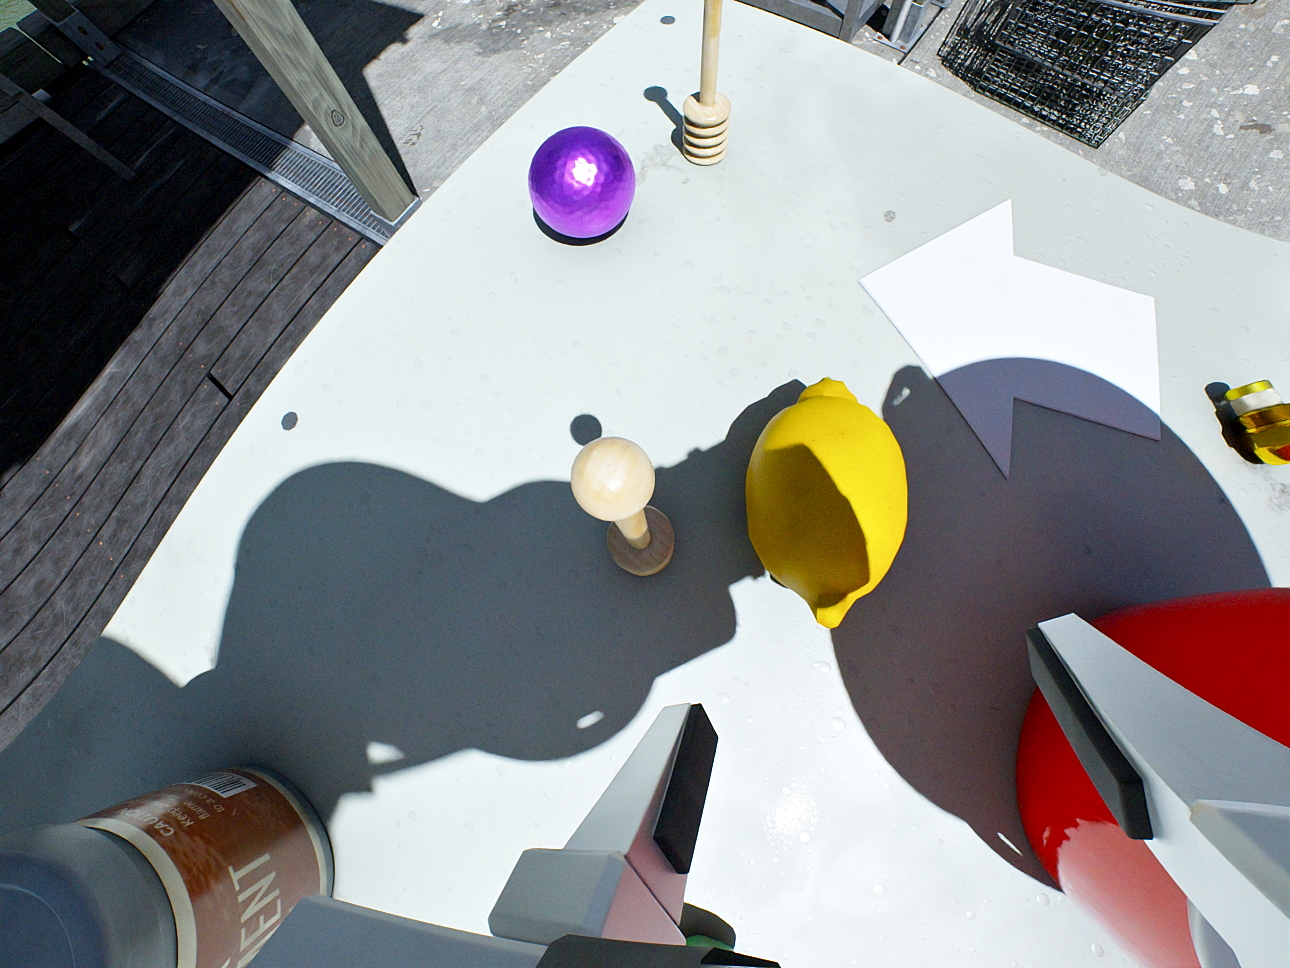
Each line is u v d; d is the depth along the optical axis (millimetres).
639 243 204
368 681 172
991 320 182
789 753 155
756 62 226
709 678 163
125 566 1131
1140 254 185
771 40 230
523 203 215
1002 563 163
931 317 185
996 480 169
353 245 1291
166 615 185
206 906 108
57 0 1553
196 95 1579
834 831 148
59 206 1503
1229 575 152
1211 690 90
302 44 731
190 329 1289
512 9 1495
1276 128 1141
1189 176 1131
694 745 74
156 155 1515
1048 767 128
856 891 142
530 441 188
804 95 218
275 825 141
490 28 1477
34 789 172
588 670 167
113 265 1401
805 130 213
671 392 188
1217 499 159
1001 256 189
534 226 211
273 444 198
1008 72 1157
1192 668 97
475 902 151
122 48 1695
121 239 1427
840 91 218
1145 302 179
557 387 192
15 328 1380
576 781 159
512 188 218
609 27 1422
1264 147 1131
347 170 1005
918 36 1315
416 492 187
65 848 98
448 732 166
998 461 170
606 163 170
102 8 1666
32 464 1242
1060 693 51
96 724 176
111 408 1258
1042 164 200
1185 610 115
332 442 196
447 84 1420
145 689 178
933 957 134
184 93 1598
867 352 185
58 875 93
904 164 204
